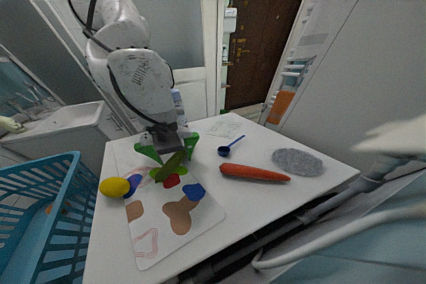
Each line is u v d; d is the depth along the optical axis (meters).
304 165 0.309
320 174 0.297
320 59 0.303
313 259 0.134
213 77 1.426
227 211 0.244
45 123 0.747
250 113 2.314
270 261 0.123
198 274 0.231
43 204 0.513
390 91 0.238
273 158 0.341
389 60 0.225
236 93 2.245
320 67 0.308
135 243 0.211
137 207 0.262
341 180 0.280
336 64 0.283
